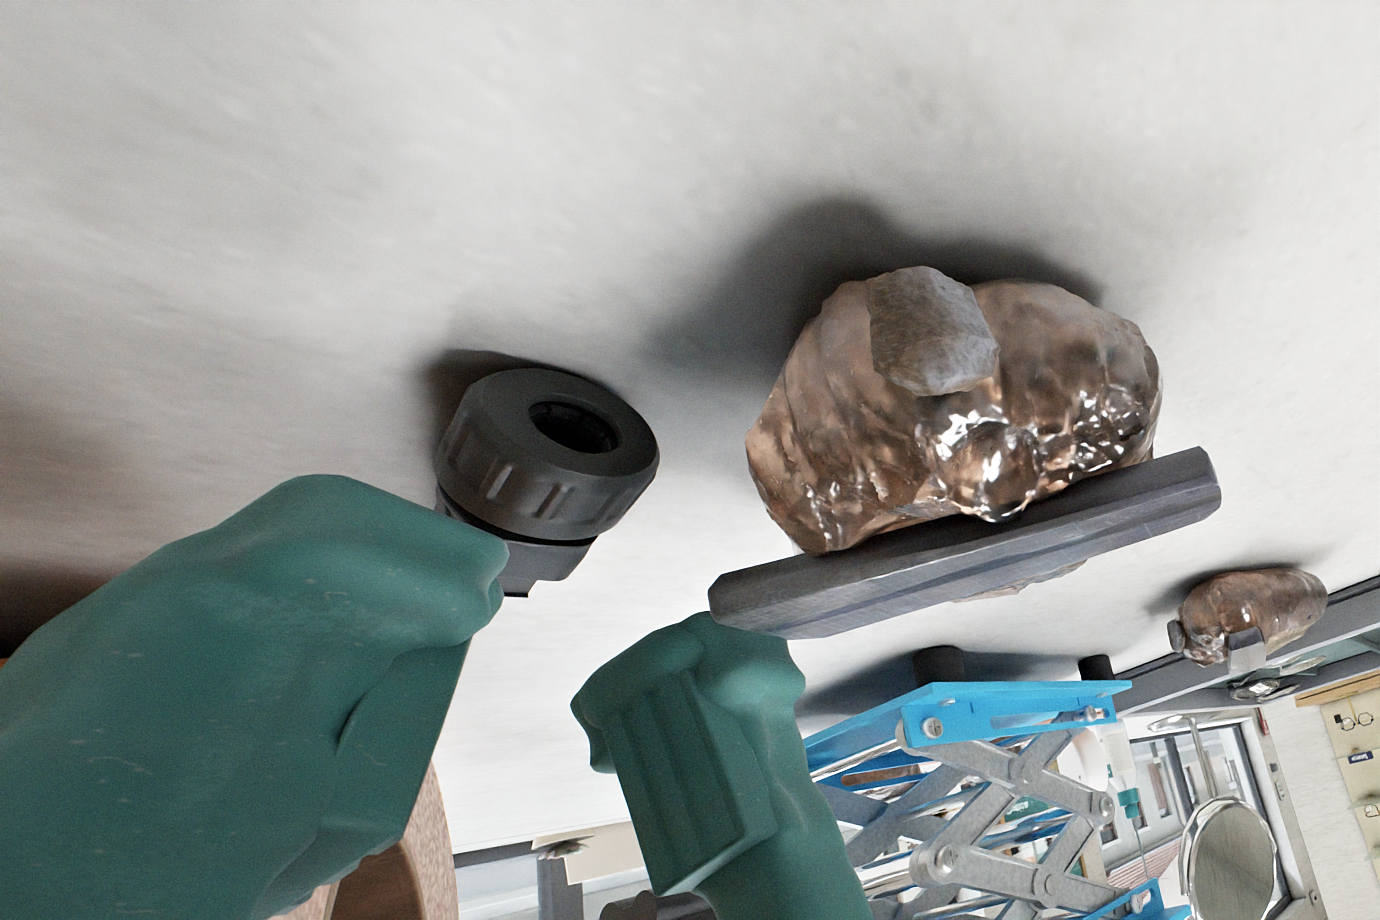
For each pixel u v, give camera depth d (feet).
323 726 0.220
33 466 0.332
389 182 0.249
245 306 0.280
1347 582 1.244
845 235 0.297
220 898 0.188
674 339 0.328
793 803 0.341
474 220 0.264
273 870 0.199
